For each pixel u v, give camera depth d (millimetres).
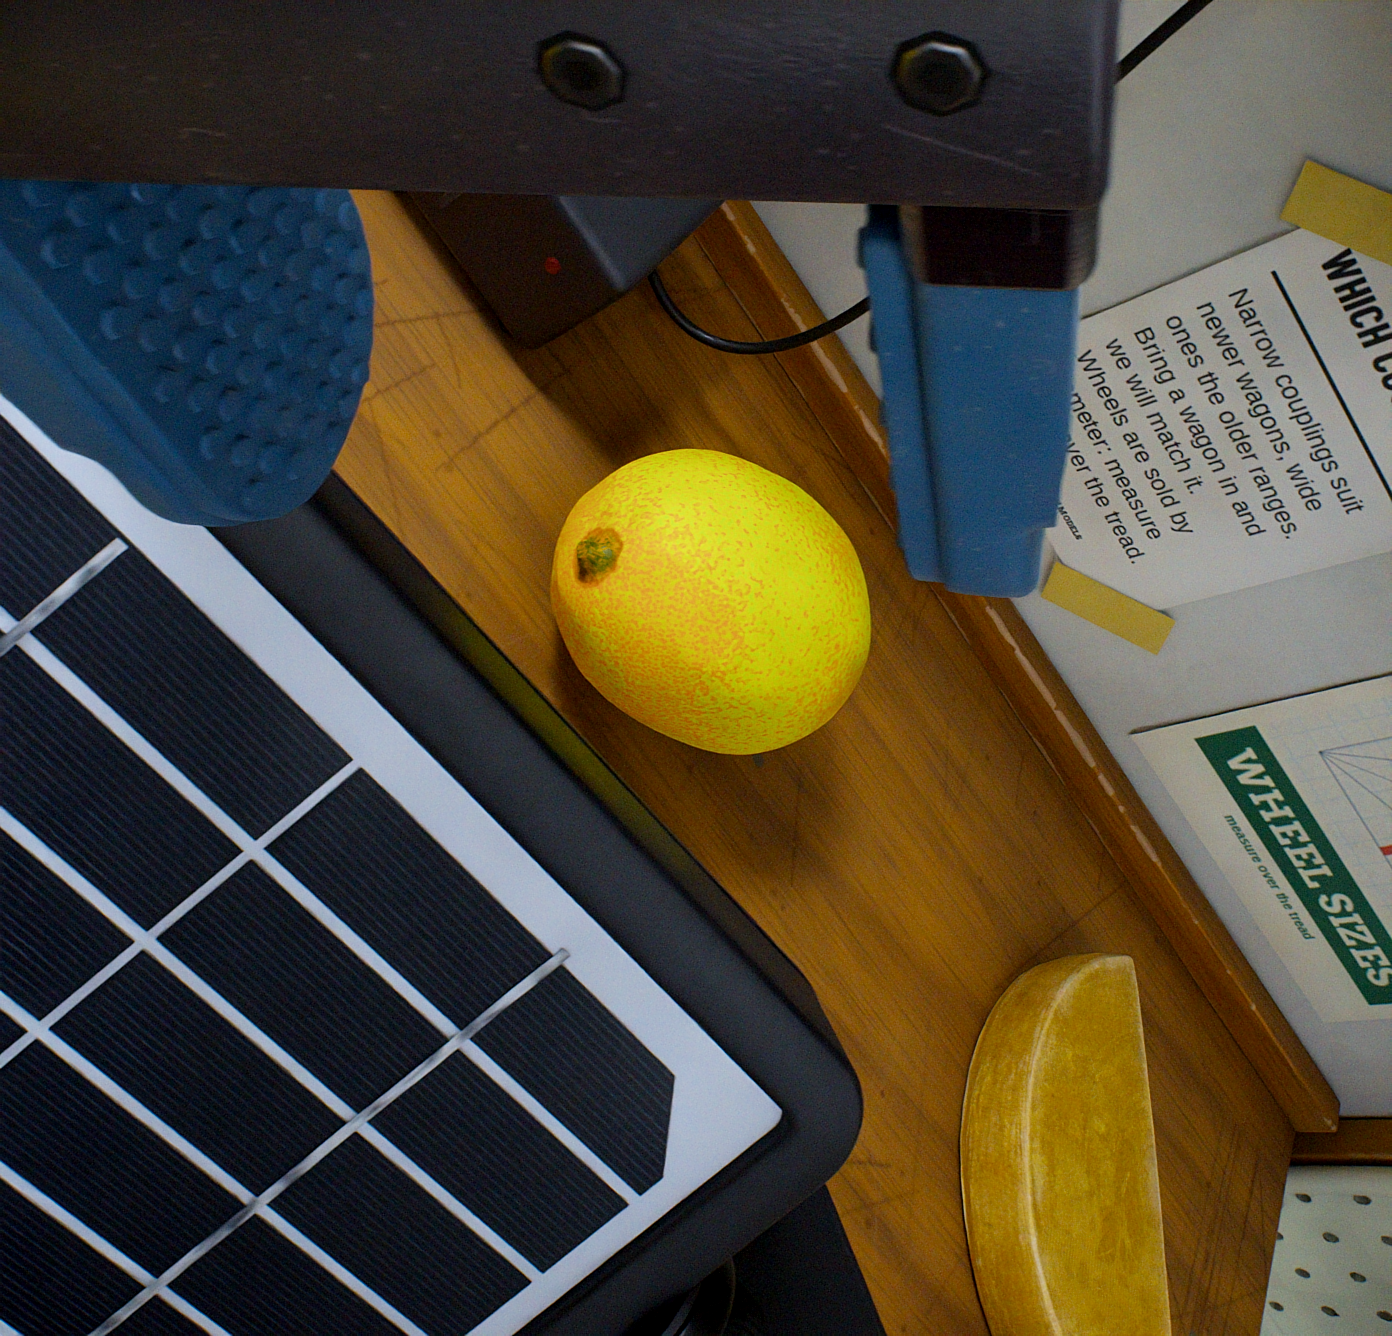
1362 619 447
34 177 84
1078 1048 441
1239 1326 507
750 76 67
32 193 104
